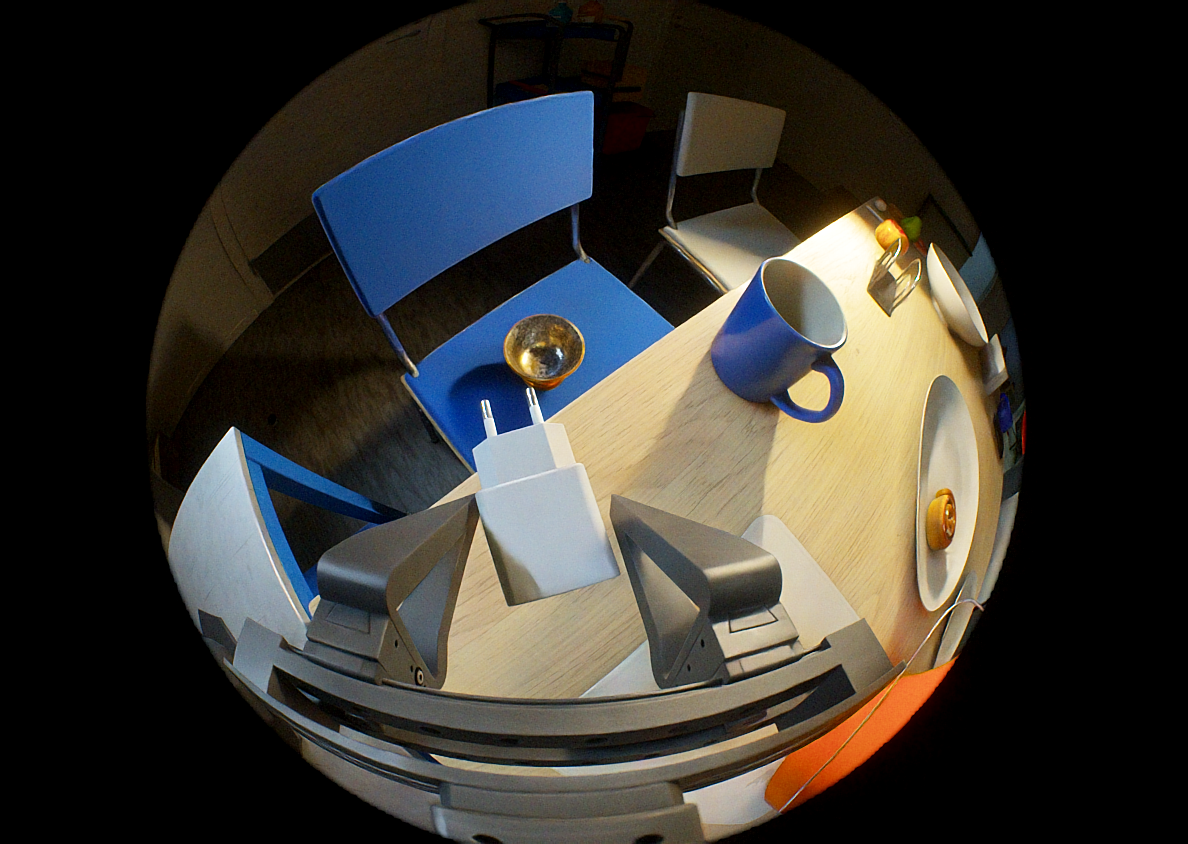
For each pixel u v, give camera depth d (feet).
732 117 1.690
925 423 0.962
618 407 0.885
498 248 4.134
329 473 2.987
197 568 0.549
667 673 0.290
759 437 0.902
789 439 0.911
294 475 1.157
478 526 0.754
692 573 0.250
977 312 1.194
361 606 0.197
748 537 0.794
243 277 2.763
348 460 3.063
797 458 0.895
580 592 0.729
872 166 4.421
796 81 3.966
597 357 1.985
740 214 2.699
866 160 4.440
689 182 5.226
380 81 1.973
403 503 3.010
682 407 0.904
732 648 0.194
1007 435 5.372
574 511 0.411
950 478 0.942
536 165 1.394
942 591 0.710
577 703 0.173
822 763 0.362
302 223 3.064
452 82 2.761
